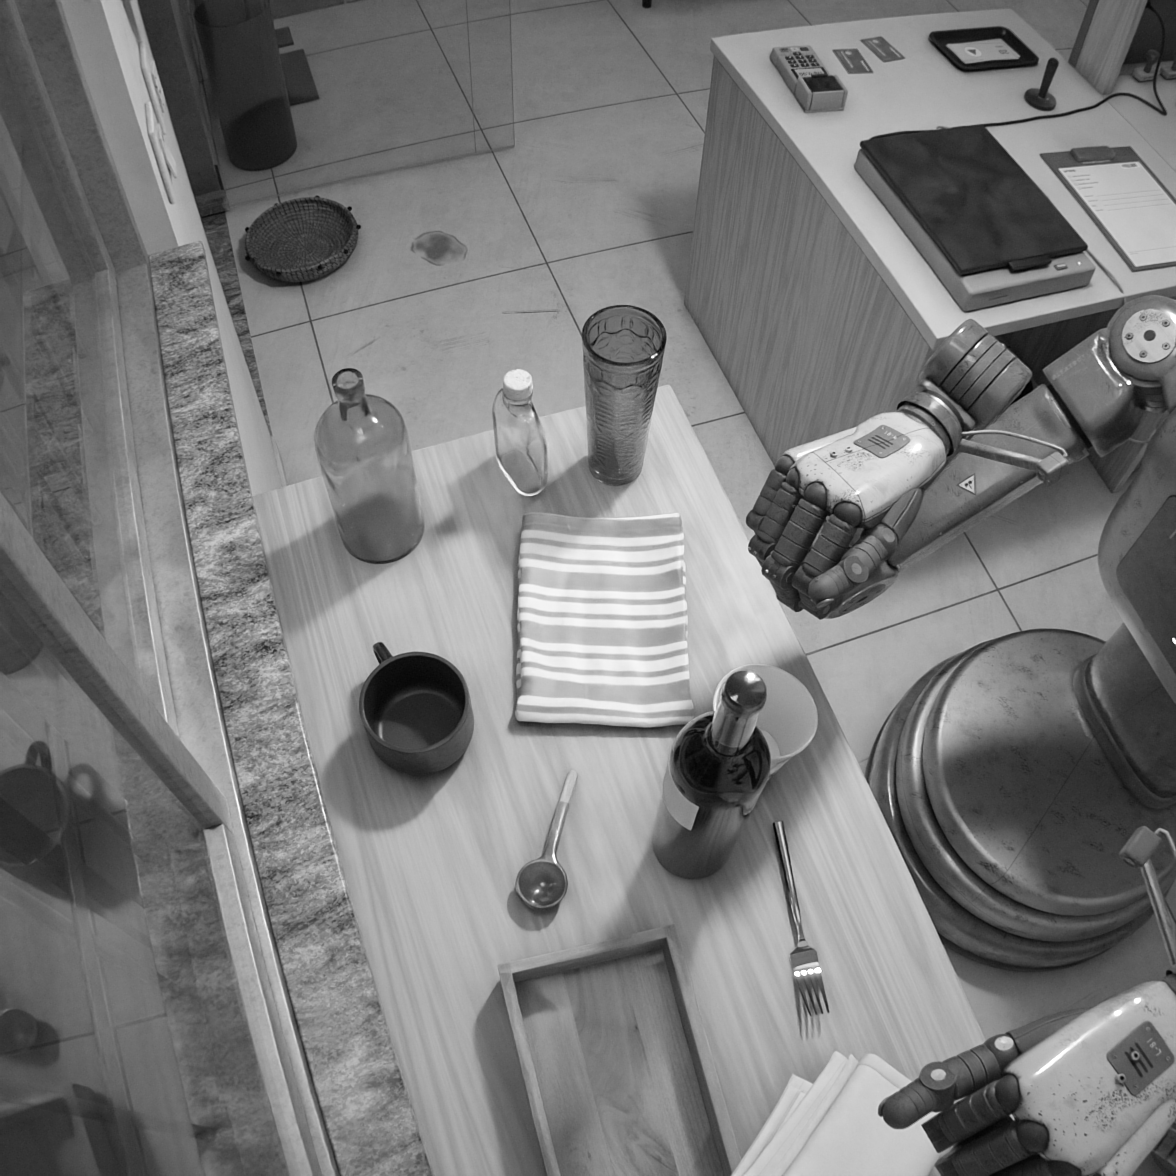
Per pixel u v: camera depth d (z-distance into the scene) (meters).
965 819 1.688
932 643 2.171
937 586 2.240
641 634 1.082
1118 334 1.177
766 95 1.910
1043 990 1.808
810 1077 0.877
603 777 1.018
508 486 1.184
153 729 0.718
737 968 0.927
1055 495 2.369
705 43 3.254
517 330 2.580
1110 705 1.709
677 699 1.037
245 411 1.752
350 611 1.102
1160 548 1.160
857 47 2.015
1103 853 1.656
